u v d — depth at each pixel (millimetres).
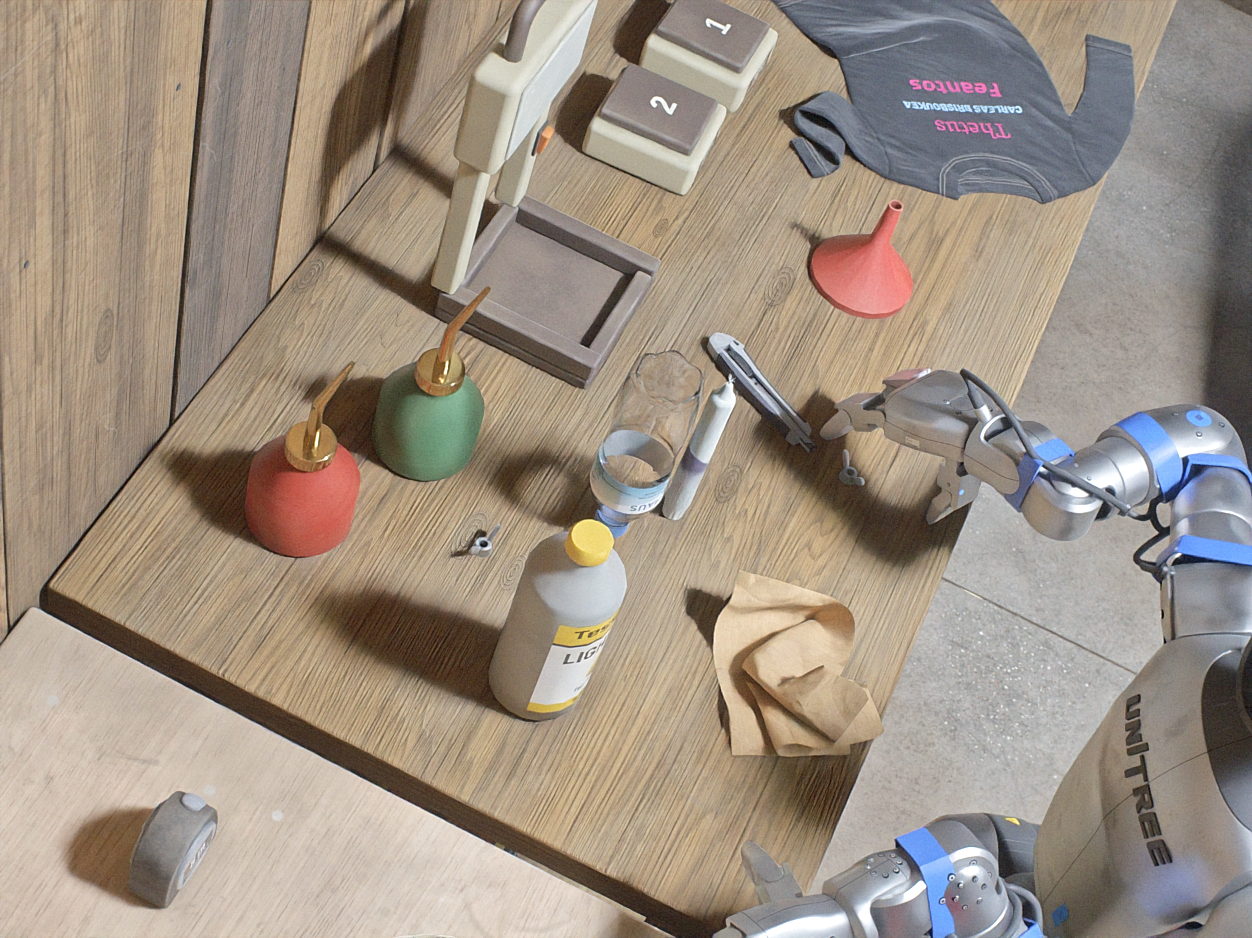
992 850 1768
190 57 1294
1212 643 1433
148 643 1516
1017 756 2688
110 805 1424
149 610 1525
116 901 1383
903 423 1633
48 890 1376
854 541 1721
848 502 1744
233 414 1650
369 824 1463
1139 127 3537
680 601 1643
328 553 1592
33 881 1377
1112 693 2786
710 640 1627
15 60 1058
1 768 1421
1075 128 2109
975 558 2873
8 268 1182
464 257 1698
